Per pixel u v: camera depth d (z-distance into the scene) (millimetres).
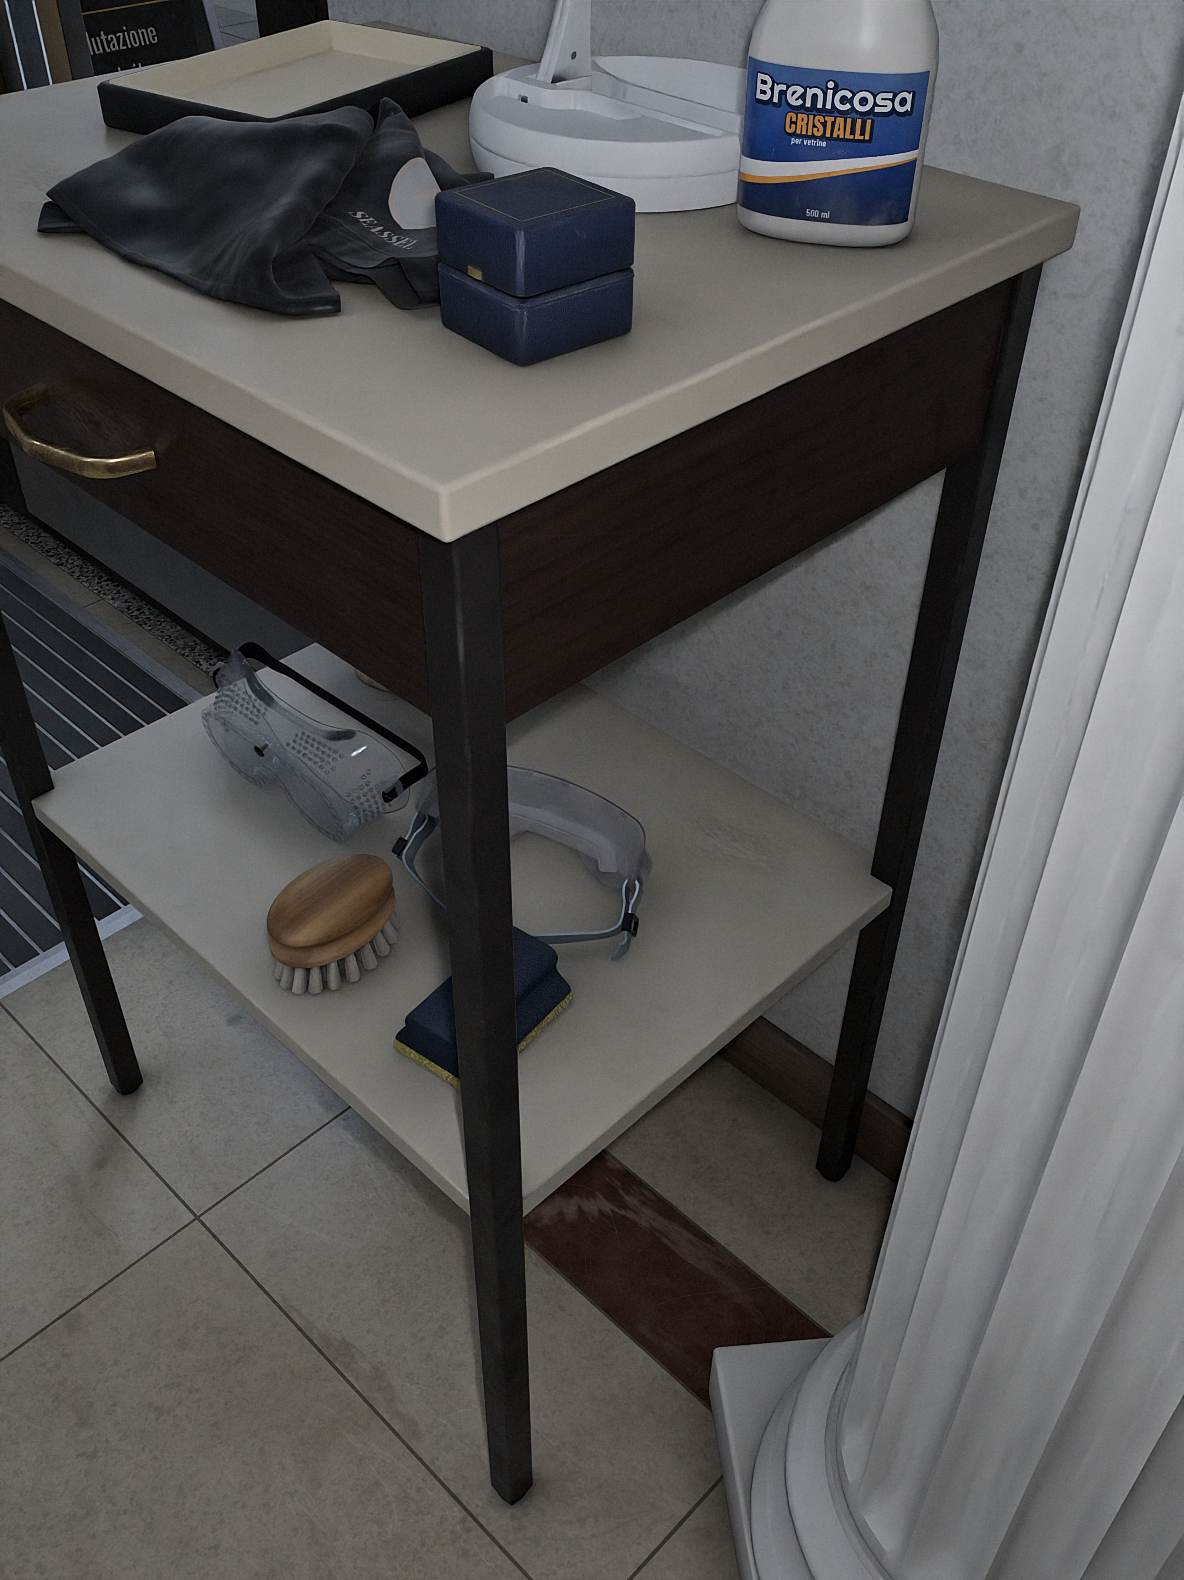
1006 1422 675
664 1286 1128
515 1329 855
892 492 721
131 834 1012
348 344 558
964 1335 671
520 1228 795
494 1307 830
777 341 567
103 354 598
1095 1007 508
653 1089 845
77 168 725
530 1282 1130
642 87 733
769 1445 938
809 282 614
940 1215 673
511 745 1095
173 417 613
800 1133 1242
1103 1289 571
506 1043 688
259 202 629
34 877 1473
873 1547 810
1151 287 405
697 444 582
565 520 544
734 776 1069
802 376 614
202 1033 1322
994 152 738
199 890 969
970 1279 650
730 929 946
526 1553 973
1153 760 453
